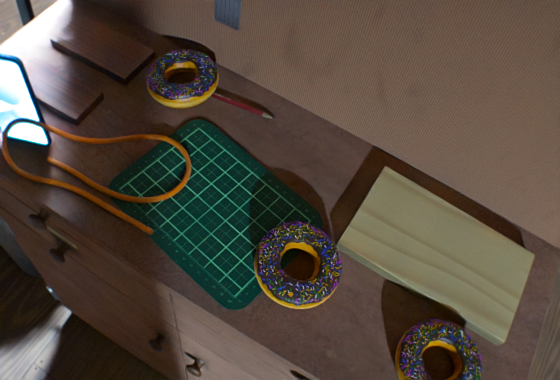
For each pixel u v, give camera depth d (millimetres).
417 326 573
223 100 743
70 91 703
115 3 801
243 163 690
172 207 641
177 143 684
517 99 557
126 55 753
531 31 489
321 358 569
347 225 666
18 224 886
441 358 586
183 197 651
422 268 626
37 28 781
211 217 641
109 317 1072
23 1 1064
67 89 705
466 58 555
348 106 709
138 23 810
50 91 699
